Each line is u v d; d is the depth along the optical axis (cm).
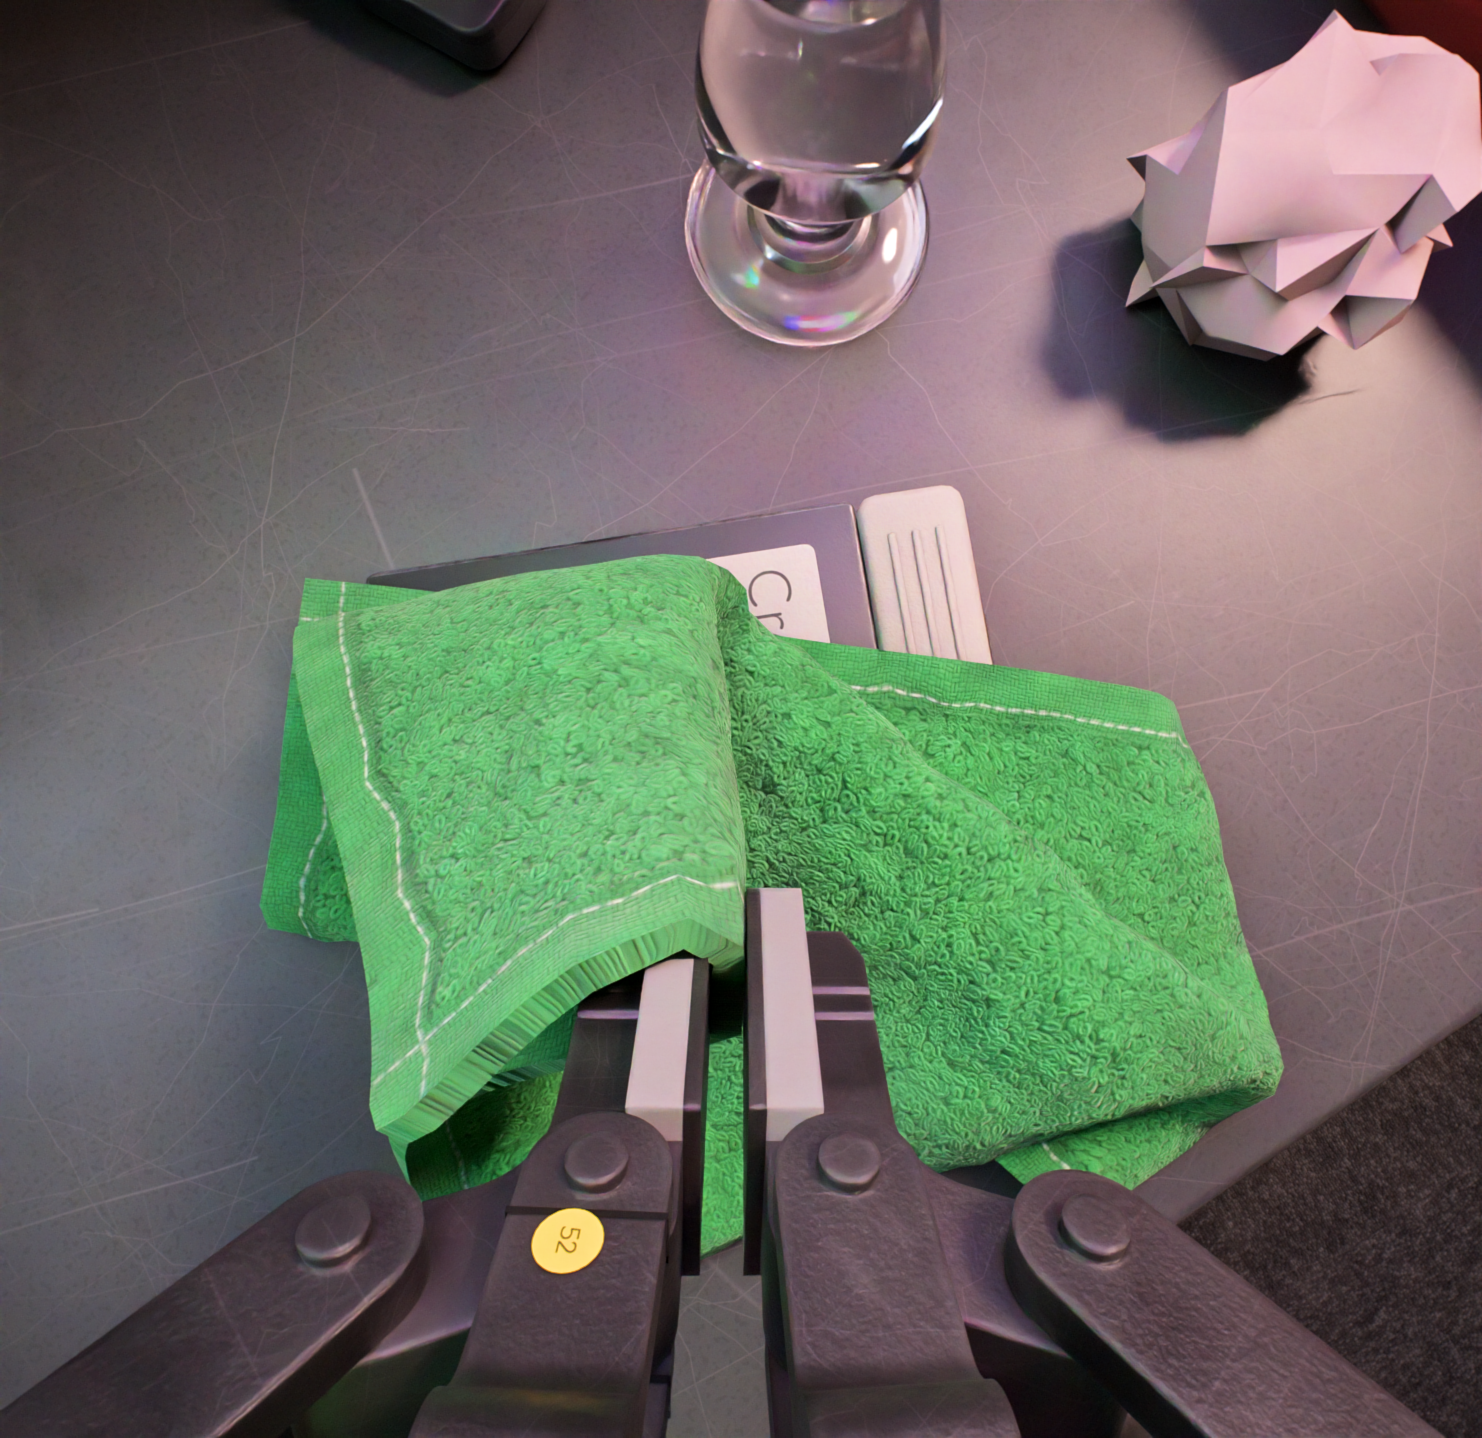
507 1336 6.2
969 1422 5.4
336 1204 6.9
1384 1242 92.1
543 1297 6.5
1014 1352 6.9
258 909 19.7
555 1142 7.6
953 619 19.0
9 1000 19.5
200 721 20.0
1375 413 21.1
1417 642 20.7
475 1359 6.1
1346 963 20.1
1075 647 20.5
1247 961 19.3
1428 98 16.8
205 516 20.3
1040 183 21.3
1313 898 20.2
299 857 18.0
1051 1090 16.5
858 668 18.6
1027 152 21.3
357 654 15.5
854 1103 8.8
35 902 19.6
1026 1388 7.0
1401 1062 20.1
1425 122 16.8
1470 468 21.0
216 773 19.9
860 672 18.6
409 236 20.9
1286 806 20.4
